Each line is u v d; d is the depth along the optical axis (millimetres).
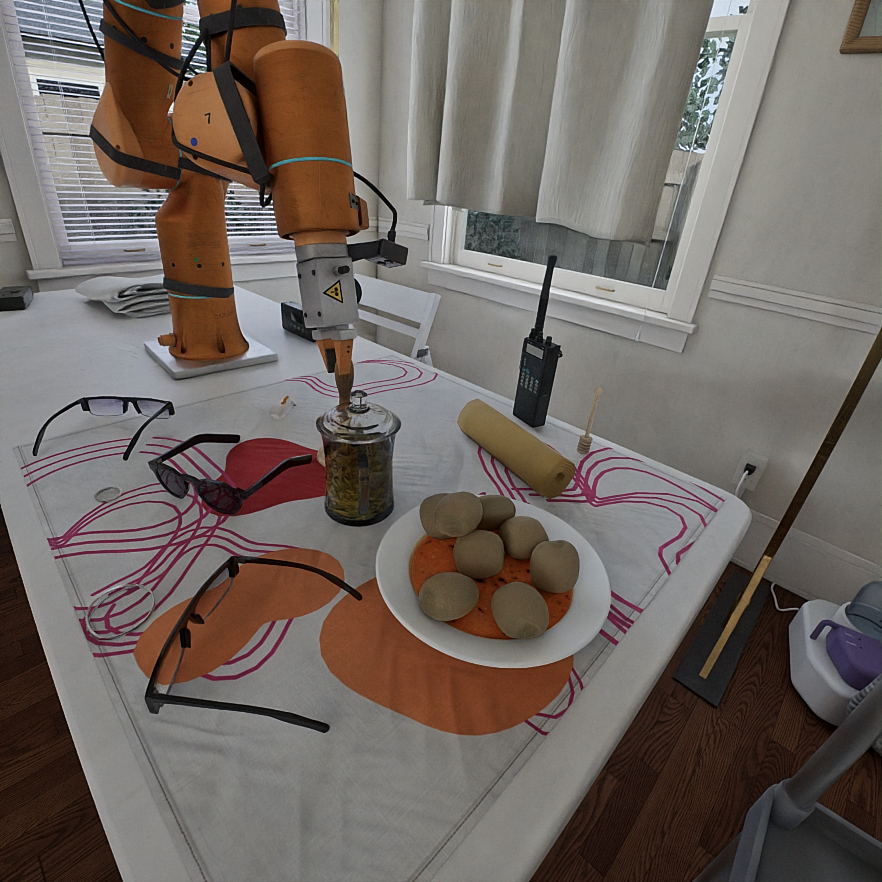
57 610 407
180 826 277
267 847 273
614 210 1167
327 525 541
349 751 327
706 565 531
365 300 1693
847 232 1186
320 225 516
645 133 1076
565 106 1178
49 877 761
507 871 273
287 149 493
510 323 2037
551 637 394
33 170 1403
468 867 273
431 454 701
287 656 389
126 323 1149
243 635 403
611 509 612
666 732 1091
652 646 427
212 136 500
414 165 1561
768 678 1238
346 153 522
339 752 326
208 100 489
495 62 1340
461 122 1411
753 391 1460
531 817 300
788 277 1307
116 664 367
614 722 361
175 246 830
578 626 403
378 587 465
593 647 421
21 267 1486
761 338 1401
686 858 868
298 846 275
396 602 408
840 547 1412
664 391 1660
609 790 972
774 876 453
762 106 1226
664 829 911
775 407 1429
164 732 326
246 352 978
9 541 1454
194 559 476
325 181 507
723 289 1416
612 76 1123
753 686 1214
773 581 1568
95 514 522
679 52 1002
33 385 803
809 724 1125
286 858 269
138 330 1107
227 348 942
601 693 382
